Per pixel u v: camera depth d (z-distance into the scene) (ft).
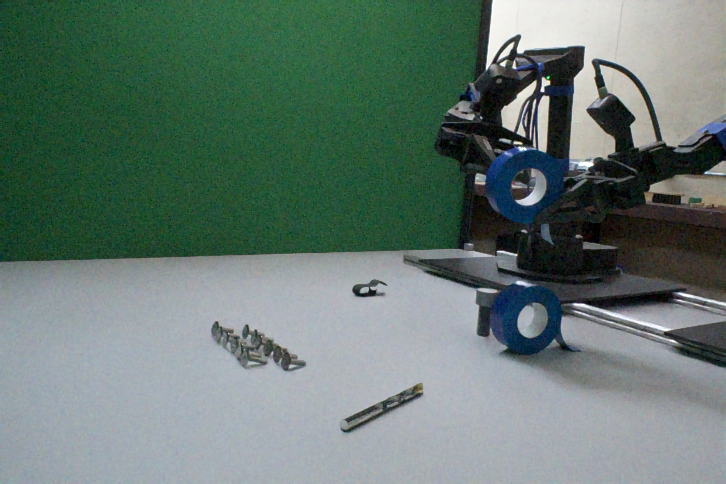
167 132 4.125
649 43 13.213
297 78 4.573
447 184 5.520
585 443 1.838
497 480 1.586
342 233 5.000
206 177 4.318
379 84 4.968
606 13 14.051
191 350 2.397
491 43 16.996
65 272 3.564
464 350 2.654
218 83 4.259
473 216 17.699
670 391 2.337
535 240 4.059
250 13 4.304
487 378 2.331
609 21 13.992
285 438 1.729
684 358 2.777
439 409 2.008
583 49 3.790
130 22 3.895
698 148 2.512
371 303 3.368
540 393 2.217
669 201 11.689
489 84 2.845
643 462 1.745
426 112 5.267
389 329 2.890
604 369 2.539
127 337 2.495
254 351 2.440
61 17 3.685
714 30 12.100
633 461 1.746
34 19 3.612
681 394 2.314
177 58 4.085
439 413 1.977
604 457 1.757
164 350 2.374
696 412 2.147
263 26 4.369
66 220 3.875
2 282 3.228
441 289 3.866
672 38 12.797
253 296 3.328
